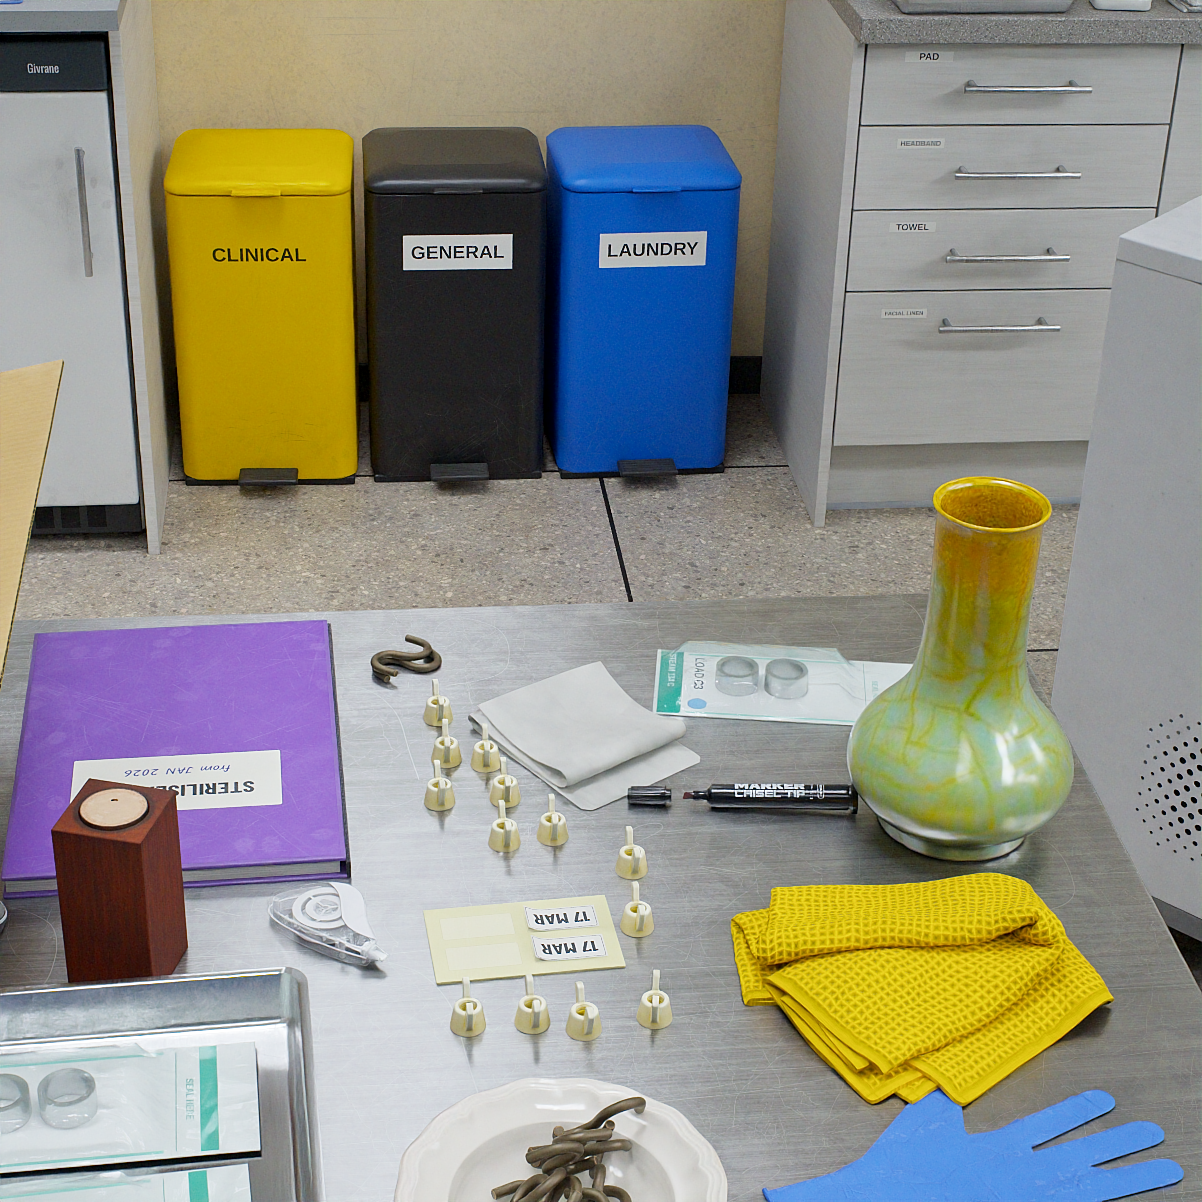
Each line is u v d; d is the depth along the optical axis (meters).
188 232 3.683
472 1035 1.326
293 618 1.743
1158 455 2.510
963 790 1.442
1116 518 2.577
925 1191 1.224
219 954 1.386
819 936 1.351
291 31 3.891
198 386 3.817
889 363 3.710
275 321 3.770
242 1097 1.270
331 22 3.891
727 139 4.072
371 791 1.543
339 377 3.830
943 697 1.452
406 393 3.861
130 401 3.565
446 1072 1.299
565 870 1.471
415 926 1.416
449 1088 1.287
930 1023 1.315
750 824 1.522
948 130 3.523
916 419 3.766
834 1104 1.285
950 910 1.370
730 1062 1.313
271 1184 1.215
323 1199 1.160
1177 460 2.496
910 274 3.636
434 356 3.833
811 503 3.857
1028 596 1.427
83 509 3.684
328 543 3.746
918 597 1.800
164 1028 1.318
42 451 1.473
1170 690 2.613
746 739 1.613
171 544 3.728
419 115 3.989
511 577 3.663
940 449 3.873
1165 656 2.600
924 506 3.922
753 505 3.910
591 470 3.968
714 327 3.868
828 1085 1.298
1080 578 2.640
